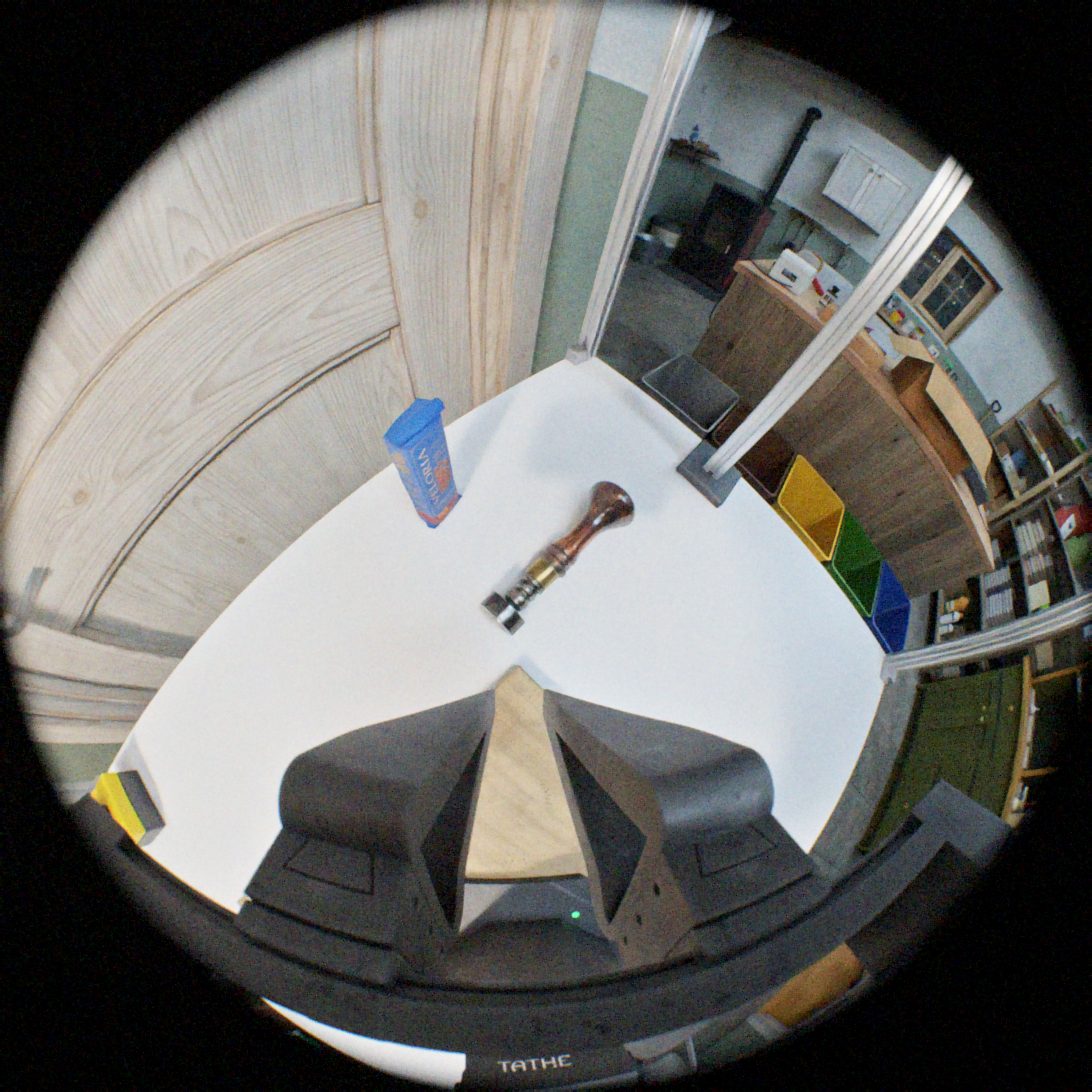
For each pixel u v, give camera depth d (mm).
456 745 53
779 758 227
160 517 219
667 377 1197
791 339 790
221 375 197
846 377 721
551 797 190
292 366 262
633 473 313
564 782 75
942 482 599
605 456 316
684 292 2246
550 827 180
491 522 272
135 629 228
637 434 334
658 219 2168
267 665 197
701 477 311
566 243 337
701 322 2051
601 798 65
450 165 190
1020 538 750
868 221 1046
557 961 96
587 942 122
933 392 484
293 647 207
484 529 269
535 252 307
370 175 155
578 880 158
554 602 256
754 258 2279
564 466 304
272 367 243
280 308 203
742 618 275
